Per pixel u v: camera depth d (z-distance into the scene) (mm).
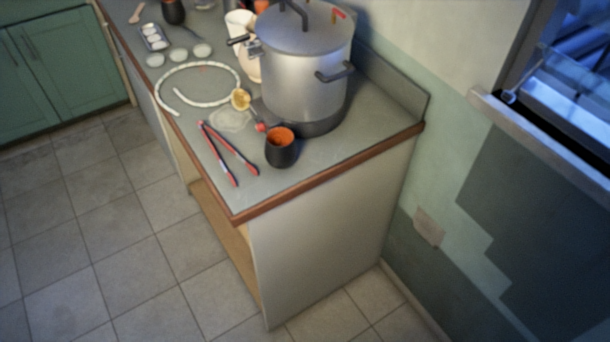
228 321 1690
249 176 1028
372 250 1682
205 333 1658
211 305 1732
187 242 1925
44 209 2036
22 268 1831
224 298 1753
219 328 1671
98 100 2326
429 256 1453
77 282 1791
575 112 851
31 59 1983
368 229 1499
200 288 1780
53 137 2356
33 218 2002
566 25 2224
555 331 1067
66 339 1635
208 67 1312
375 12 1150
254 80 1263
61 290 1767
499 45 856
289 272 1362
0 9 1795
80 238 1933
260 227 1064
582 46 2345
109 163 2232
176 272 1827
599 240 845
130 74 2044
